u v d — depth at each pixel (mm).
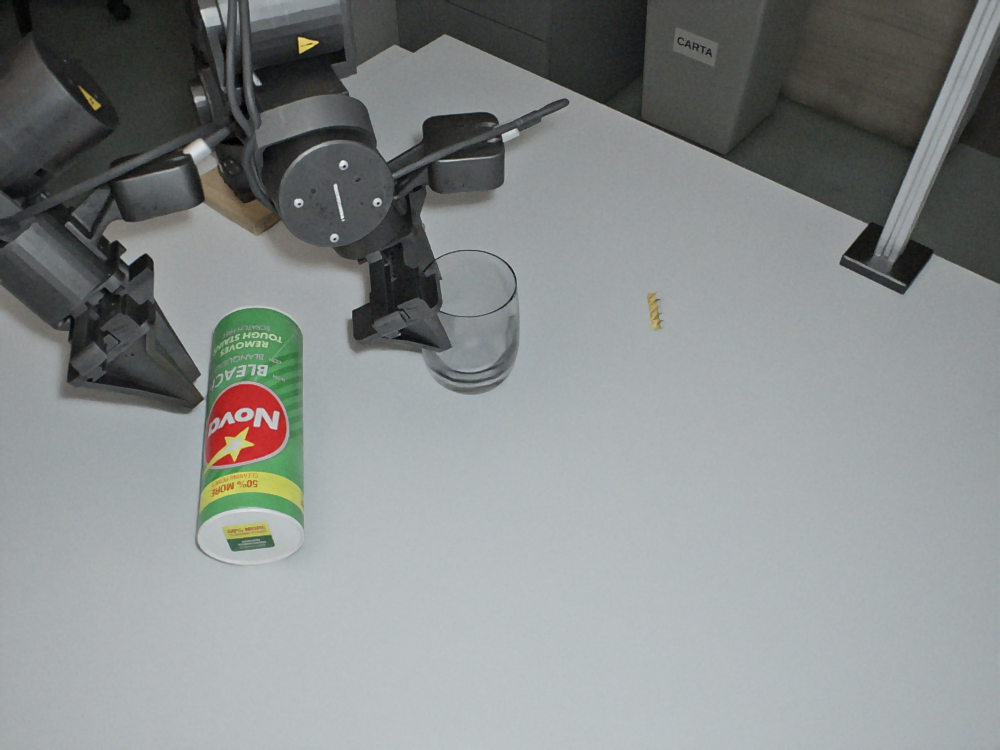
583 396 705
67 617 586
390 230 577
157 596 596
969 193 2145
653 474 660
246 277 788
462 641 578
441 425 687
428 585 602
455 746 536
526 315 760
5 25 2616
